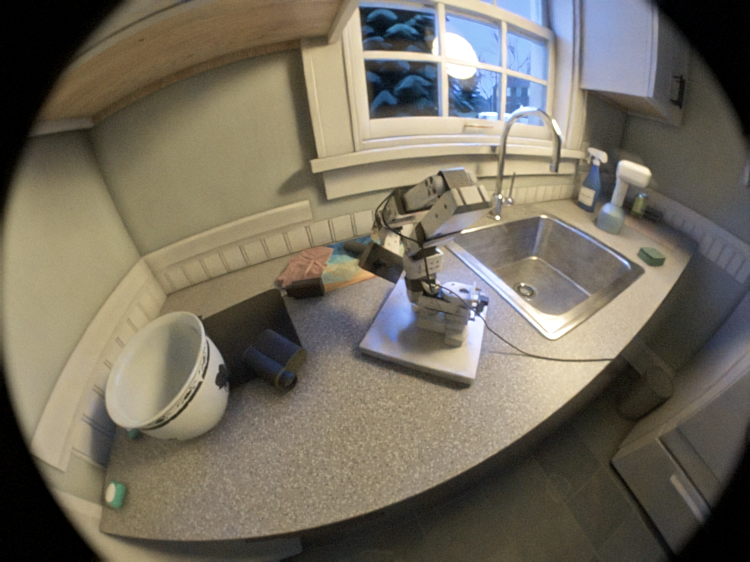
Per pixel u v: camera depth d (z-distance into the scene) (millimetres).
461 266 533
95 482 143
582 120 667
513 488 775
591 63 469
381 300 463
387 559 607
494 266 795
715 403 289
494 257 772
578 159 810
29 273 126
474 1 393
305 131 473
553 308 628
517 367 321
